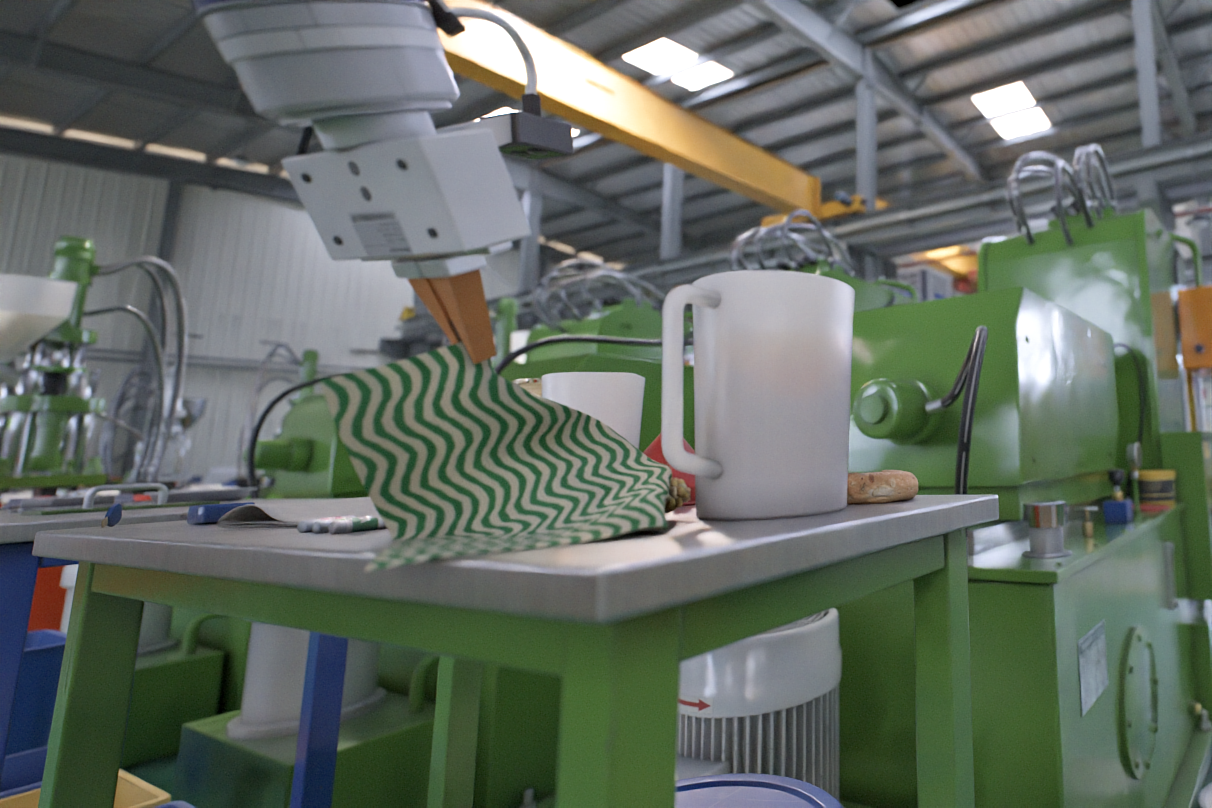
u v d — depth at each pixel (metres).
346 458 2.660
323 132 0.377
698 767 0.895
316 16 0.343
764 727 0.940
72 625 0.663
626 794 0.315
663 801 0.332
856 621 1.201
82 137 13.395
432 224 0.386
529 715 1.700
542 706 1.730
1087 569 1.218
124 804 1.227
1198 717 2.042
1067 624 1.096
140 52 10.887
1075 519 1.762
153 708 2.133
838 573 0.473
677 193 14.228
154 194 14.207
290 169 0.409
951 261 15.256
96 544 0.586
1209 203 15.295
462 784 0.923
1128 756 1.302
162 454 4.007
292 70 0.346
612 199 18.257
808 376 0.516
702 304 0.499
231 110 11.724
